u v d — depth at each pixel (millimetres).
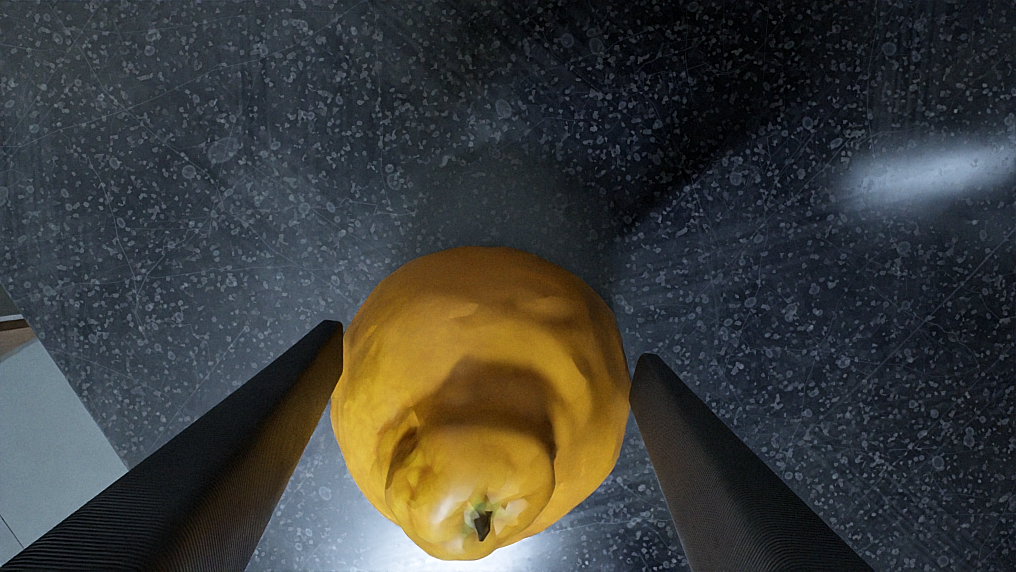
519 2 142
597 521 157
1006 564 160
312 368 77
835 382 154
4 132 144
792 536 54
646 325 151
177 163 146
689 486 71
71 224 147
